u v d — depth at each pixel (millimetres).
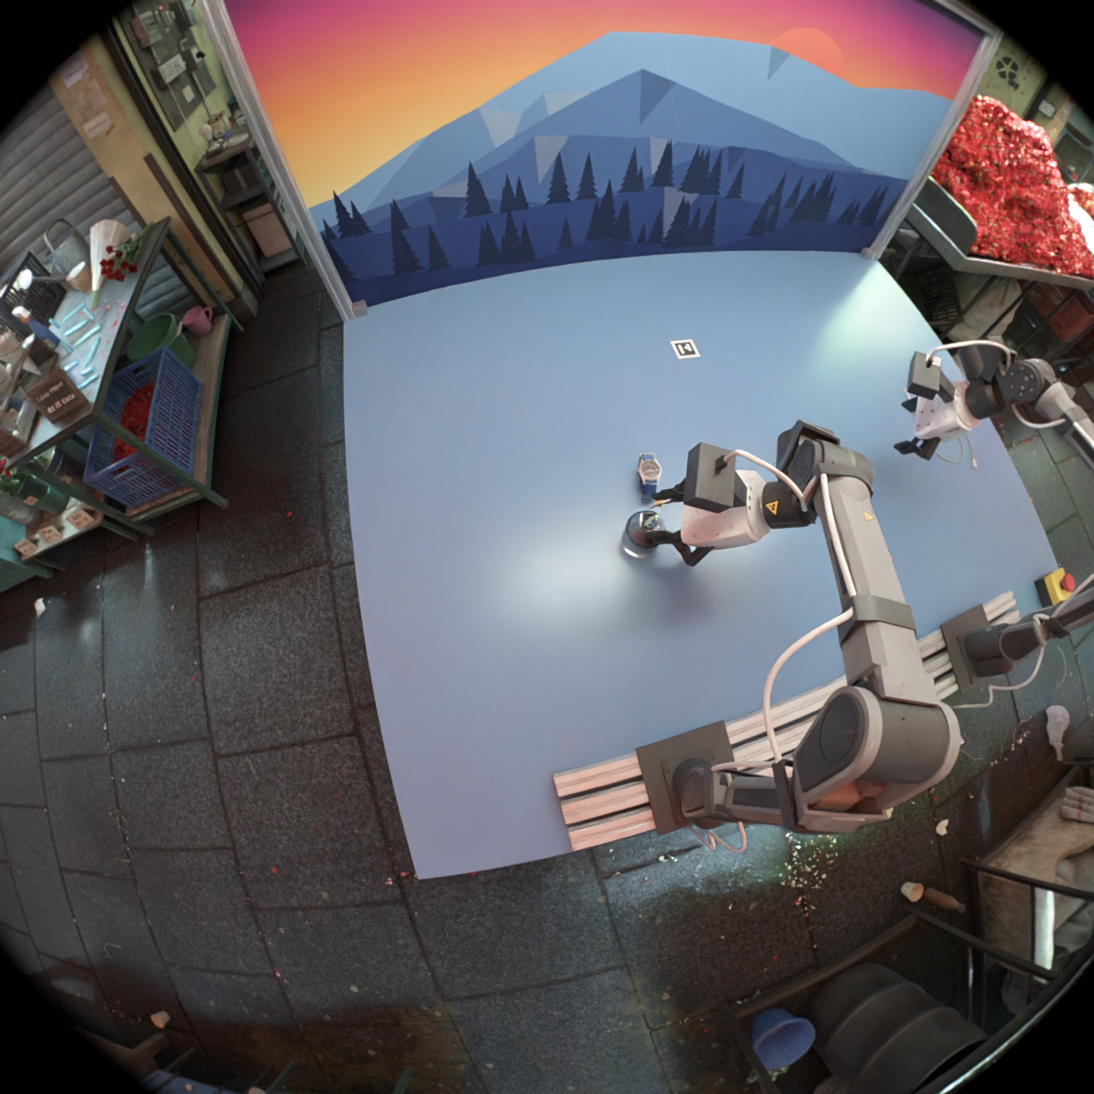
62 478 1179
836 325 911
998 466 789
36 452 880
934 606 687
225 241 1603
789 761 298
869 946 952
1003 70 1190
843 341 894
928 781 211
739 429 806
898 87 516
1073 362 1928
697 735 600
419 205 725
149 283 1610
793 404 828
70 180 924
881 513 749
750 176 776
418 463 786
